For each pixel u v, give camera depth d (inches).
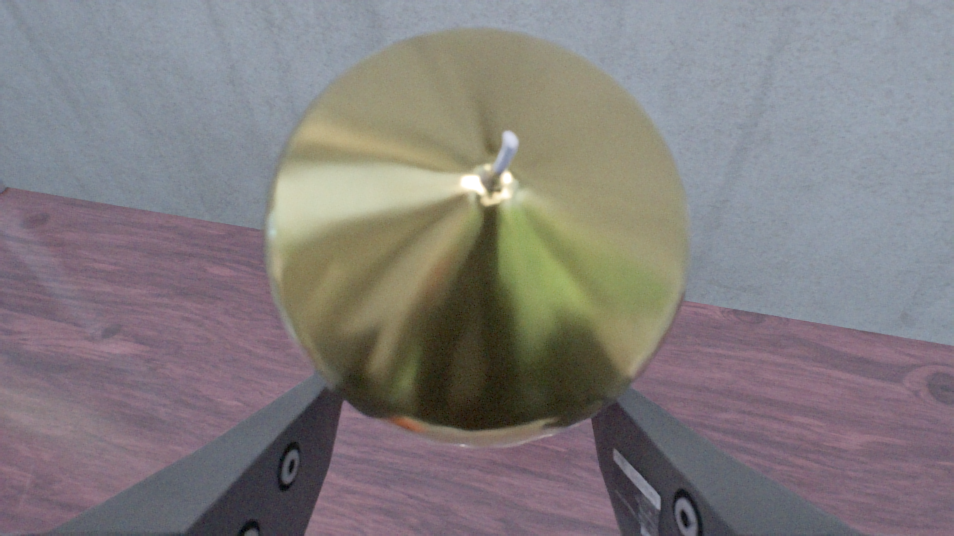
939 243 30.56
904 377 15.94
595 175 2.88
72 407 15.60
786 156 28.97
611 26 26.29
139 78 35.62
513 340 2.79
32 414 15.47
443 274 2.67
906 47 24.00
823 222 31.34
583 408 3.02
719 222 33.04
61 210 21.44
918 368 16.14
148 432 15.06
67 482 14.14
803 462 14.27
